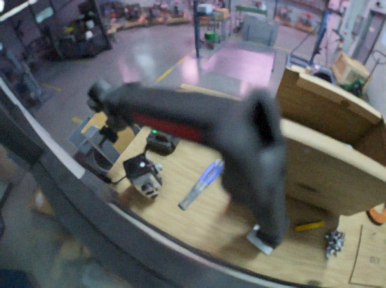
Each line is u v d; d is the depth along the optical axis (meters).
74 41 3.285
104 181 0.448
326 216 0.411
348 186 0.262
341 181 0.265
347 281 0.251
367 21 1.708
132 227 0.283
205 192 0.505
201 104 0.146
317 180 0.309
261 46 3.143
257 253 0.382
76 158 1.679
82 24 3.218
